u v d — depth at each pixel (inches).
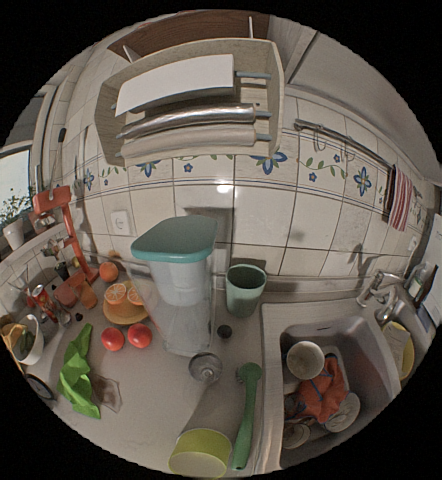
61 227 13.88
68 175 12.88
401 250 9.66
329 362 9.30
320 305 12.51
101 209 14.84
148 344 8.71
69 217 11.77
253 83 6.39
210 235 6.80
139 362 7.41
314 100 5.87
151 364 7.52
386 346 3.98
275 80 4.13
